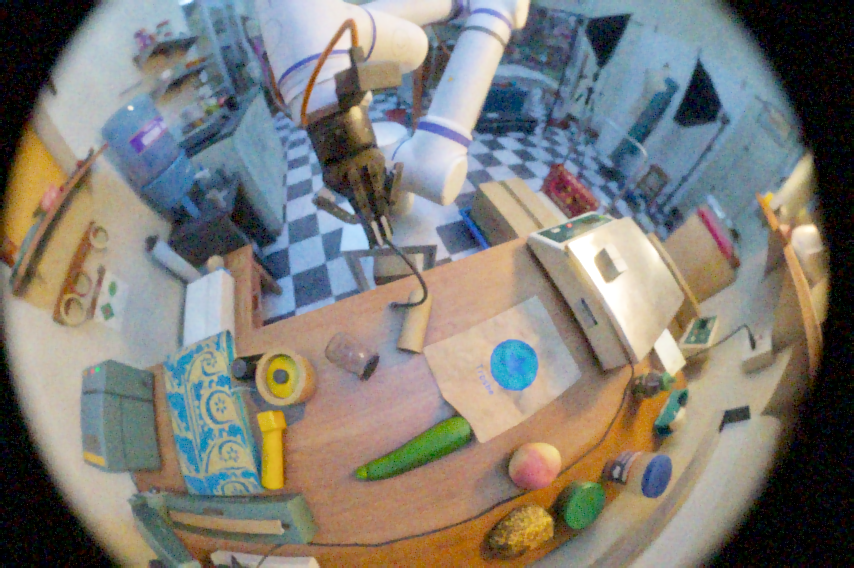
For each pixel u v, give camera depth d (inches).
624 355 11.08
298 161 79.20
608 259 12.77
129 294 18.08
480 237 52.27
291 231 60.44
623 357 11.13
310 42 5.35
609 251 12.74
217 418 10.87
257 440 11.43
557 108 122.72
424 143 21.07
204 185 36.68
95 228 11.36
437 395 13.68
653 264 13.38
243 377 12.17
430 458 10.39
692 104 26.17
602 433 11.19
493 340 15.39
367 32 6.80
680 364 11.23
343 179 9.46
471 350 14.73
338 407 13.18
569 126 105.62
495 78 152.10
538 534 7.09
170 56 21.28
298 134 92.65
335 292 51.02
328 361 14.72
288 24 4.69
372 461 10.87
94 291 11.36
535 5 133.67
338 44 5.87
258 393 13.12
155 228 26.04
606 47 38.62
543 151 84.40
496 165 75.98
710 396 8.59
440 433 10.96
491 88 83.95
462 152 21.79
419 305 15.06
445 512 9.58
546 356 14.58
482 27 14.52
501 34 14.97
